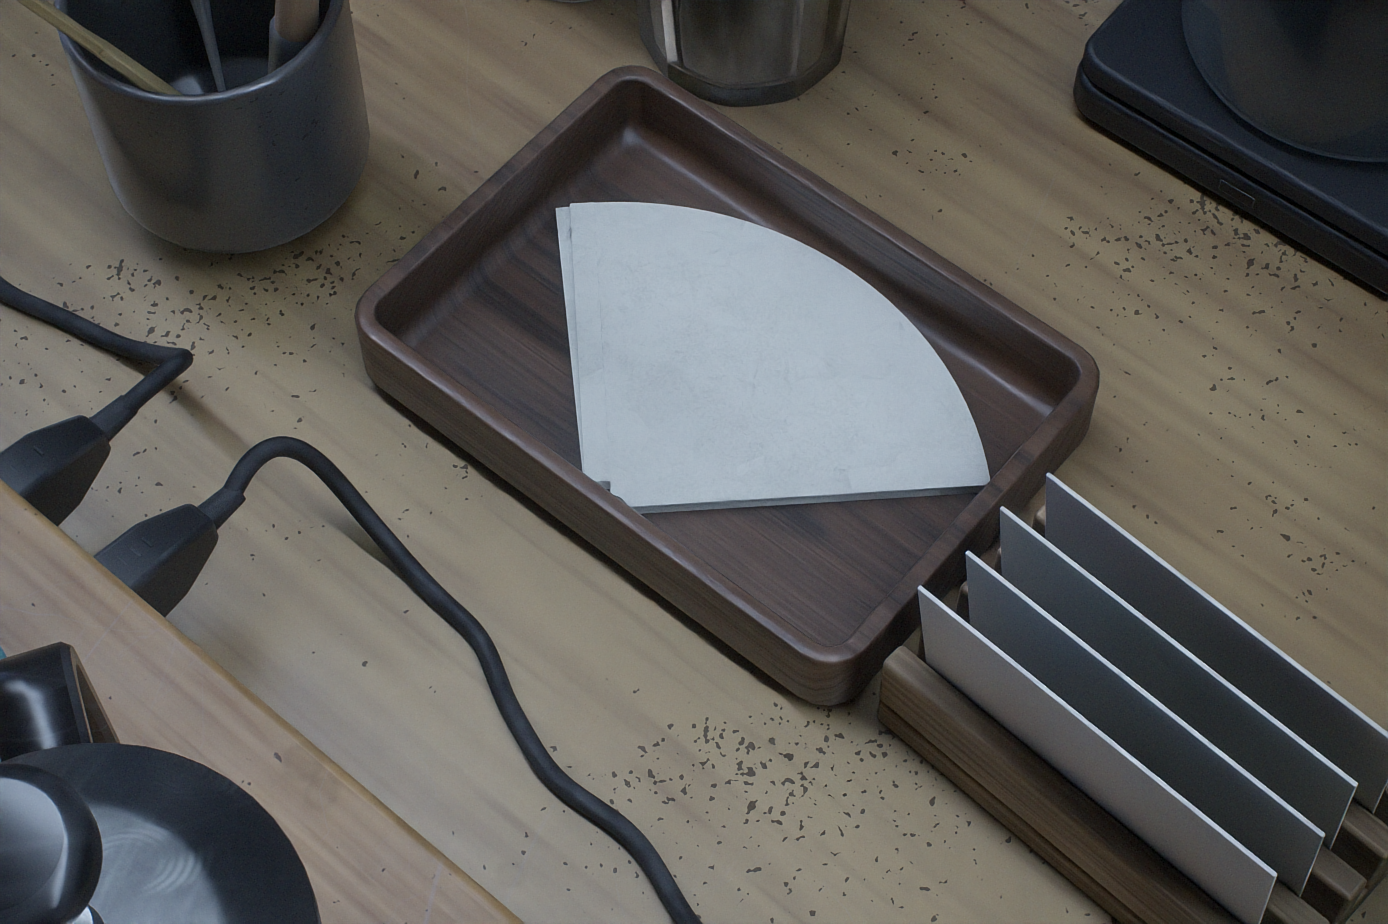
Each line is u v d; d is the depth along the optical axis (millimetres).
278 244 726
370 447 710
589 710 667
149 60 745
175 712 568
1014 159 763
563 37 788
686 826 649
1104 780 596
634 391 707
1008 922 635
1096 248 745
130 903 388
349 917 542
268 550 692
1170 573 593
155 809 400
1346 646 676
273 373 723
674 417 702
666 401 705
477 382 714
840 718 665
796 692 661
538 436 704
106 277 741
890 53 785
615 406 704
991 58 783
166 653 575
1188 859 594
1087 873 630
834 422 701
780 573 681
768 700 668
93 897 387
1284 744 577
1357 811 614
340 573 689
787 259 731
